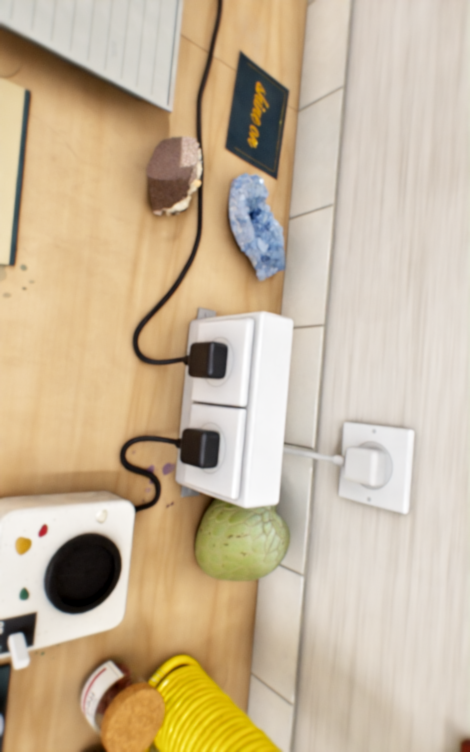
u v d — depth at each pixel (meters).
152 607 0.515
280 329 0.457
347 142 0.579
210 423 0.470
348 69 0.589
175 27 0.473
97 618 0.423
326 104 0.602
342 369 0.552
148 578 0.511
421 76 0.508
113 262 0.477
